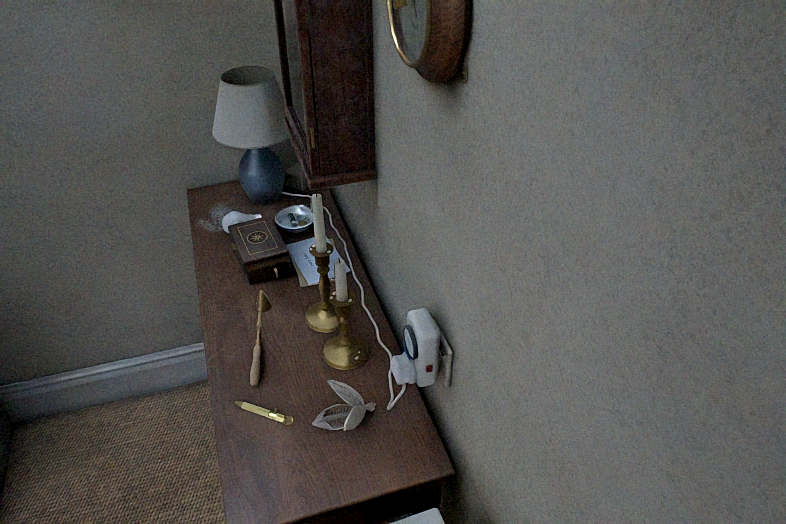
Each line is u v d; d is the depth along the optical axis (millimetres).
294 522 964
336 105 1121
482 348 853
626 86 454
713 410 431
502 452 856
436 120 851
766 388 381
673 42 400
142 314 1964
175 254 1868
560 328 626
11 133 1506
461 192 814
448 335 990
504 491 879
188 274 1927
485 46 663
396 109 1021
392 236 1212
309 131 1135
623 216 489
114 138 1596
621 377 536
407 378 1023
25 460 1937
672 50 402
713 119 380
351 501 986
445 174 859
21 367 1939
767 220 356
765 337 374
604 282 533
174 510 1812
